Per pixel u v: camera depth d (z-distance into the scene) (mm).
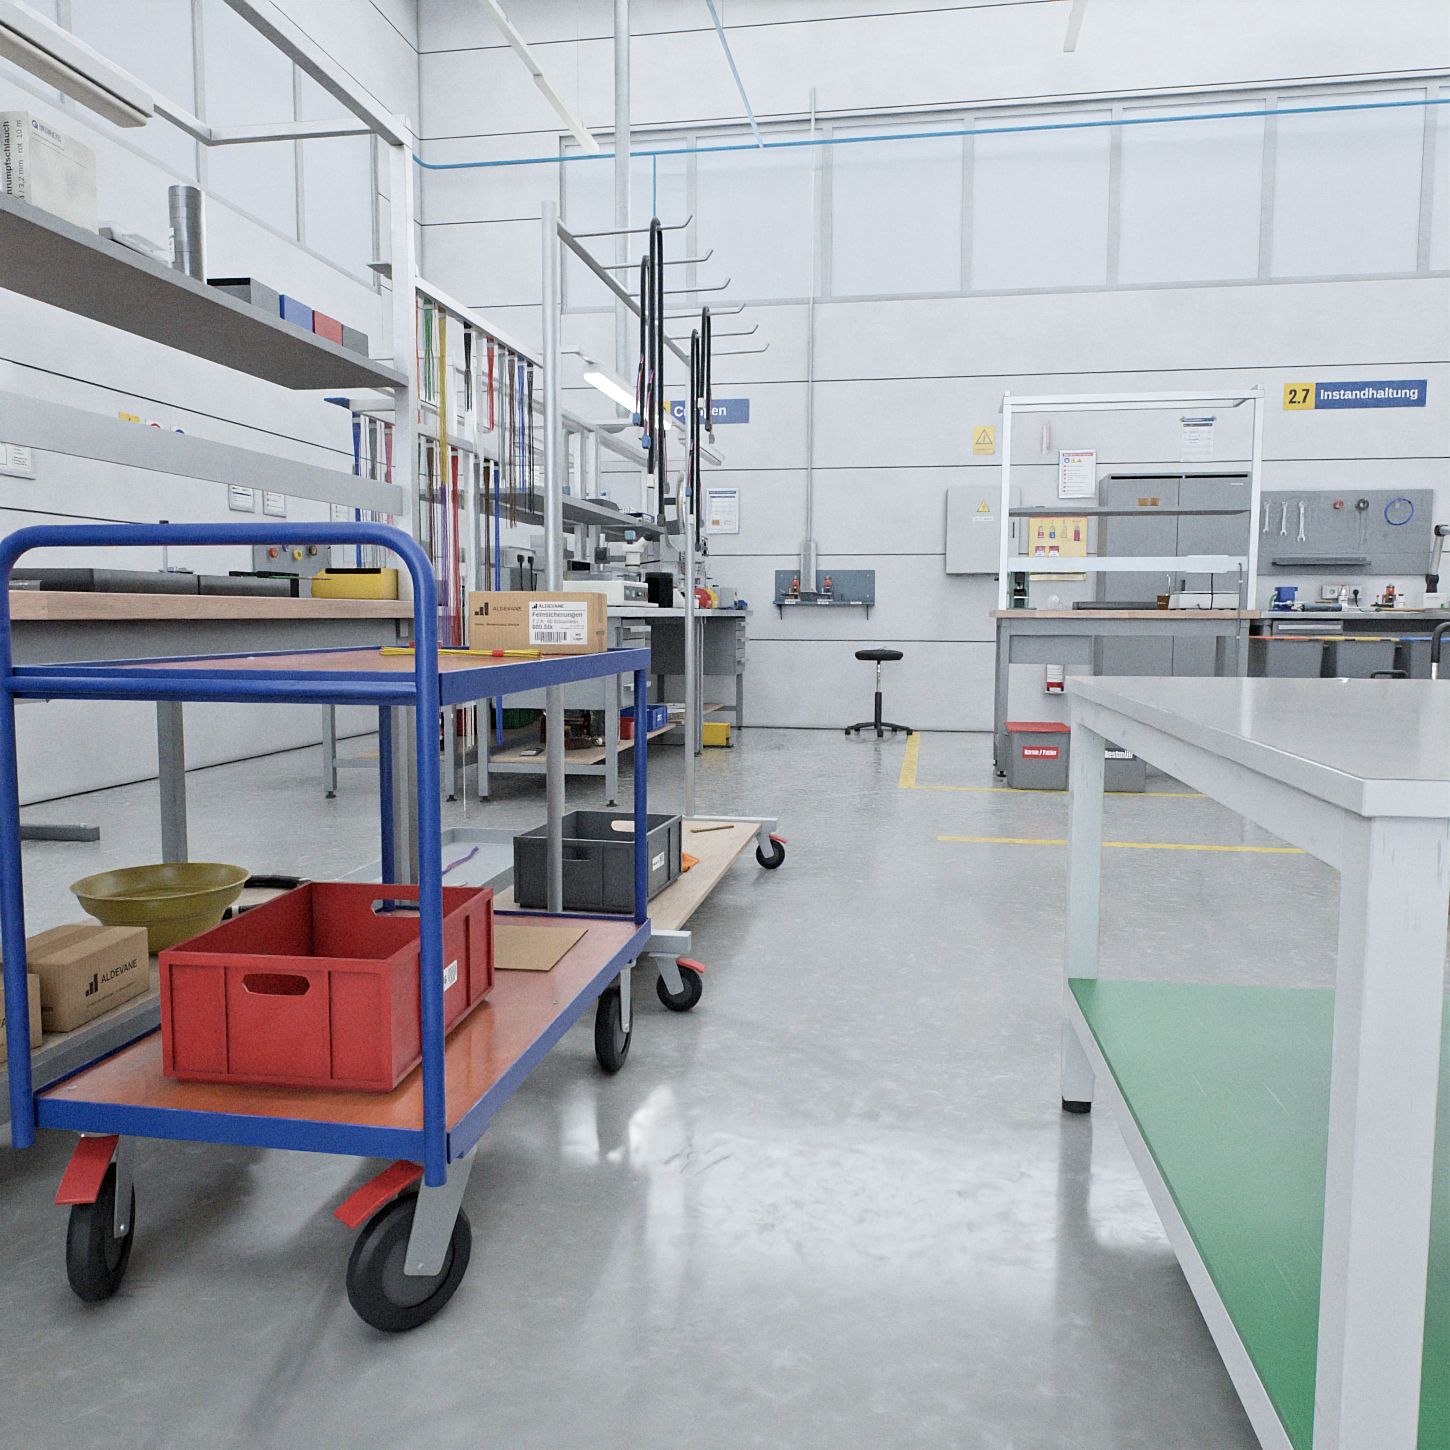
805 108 8539
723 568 8928
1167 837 4588
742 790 5769
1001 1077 2200
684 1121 2004
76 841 4425
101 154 5626
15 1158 1859
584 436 7171
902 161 8501
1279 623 7599
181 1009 1486
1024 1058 2294
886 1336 1409
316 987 1461
